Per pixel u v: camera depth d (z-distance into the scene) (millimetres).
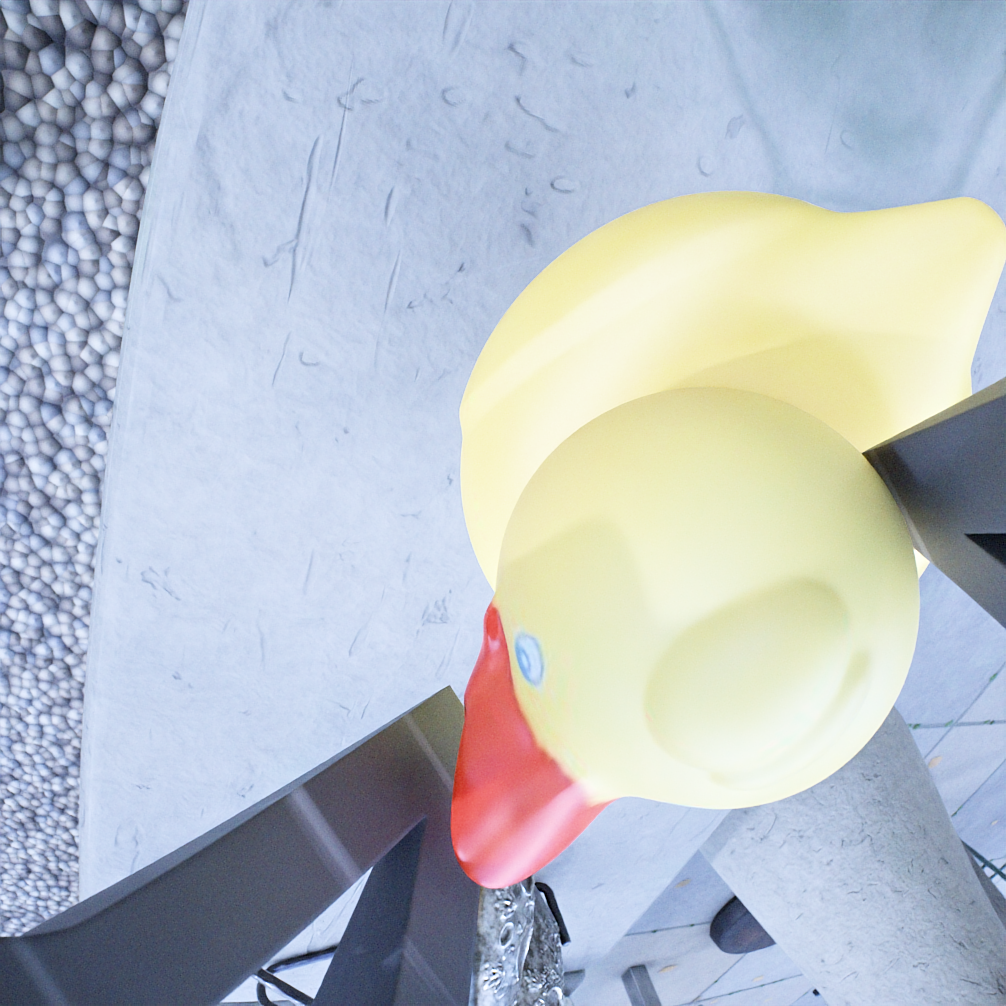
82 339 569
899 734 673
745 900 680
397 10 119
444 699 89
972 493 55
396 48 122
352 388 156
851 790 624
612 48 131
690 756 56
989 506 53
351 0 116
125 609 173
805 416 68
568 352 96
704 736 54
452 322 154
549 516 67
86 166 499
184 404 149
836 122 150
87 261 537
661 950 1910
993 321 195
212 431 153
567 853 296
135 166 510
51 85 461
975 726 1683
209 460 157
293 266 139
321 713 211
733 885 692
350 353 152
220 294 138
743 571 56
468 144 135
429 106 129
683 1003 2287
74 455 621
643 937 1816
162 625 178
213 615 181
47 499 636
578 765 68
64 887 954
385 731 77
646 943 1847
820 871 603
